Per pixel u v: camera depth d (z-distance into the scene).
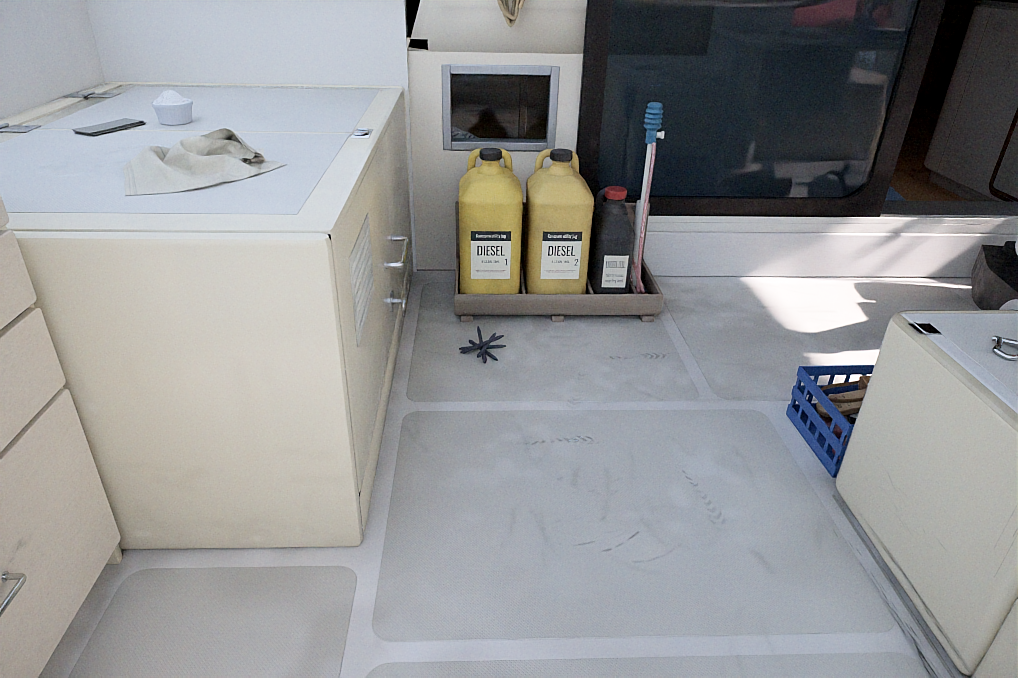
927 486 1.217
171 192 1.203
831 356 2.059
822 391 1.621
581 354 2.039
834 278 2.565
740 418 1.773
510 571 1.320
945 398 1.171
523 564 1.336
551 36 2.174
